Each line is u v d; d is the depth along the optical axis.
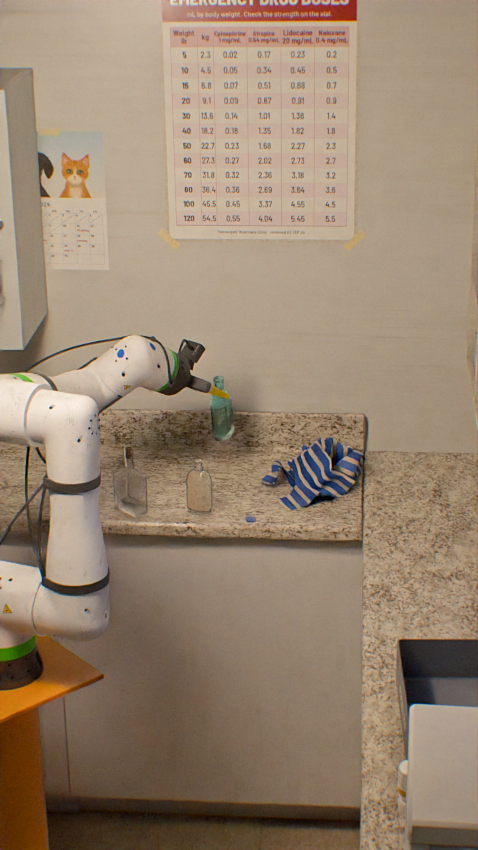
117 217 3.618
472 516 3.441
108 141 3.546
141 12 3.422
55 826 3.857
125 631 3.584
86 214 3.620
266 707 3.640
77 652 3.617
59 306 3.720
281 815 3.879
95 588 2.945
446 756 2.183
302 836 3.811
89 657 3.620
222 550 3.477
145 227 3.623
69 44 3.462
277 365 3.739
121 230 3.630
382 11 3.382
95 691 3.658
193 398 3.791
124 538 3.484
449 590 3.118
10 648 3.061
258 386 3.765
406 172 3.523
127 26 3.437
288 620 3.539
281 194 3.564
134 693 3.652
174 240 3.628
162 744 3.705
